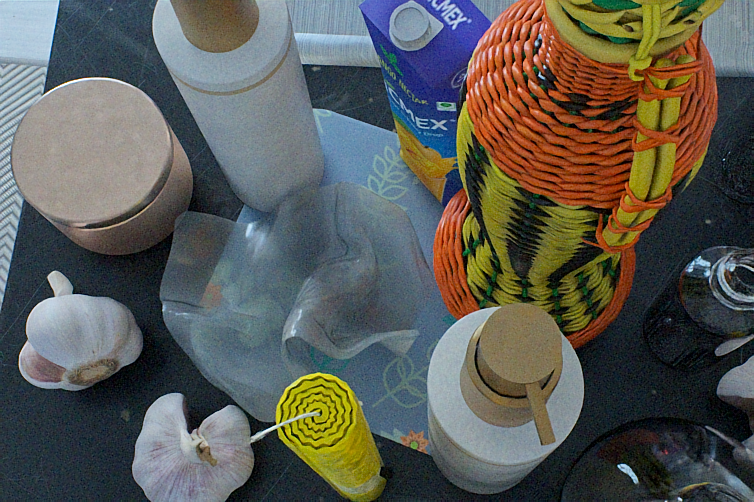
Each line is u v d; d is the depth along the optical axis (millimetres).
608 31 223
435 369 337
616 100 262
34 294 508
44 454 482
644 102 241
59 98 475
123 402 488
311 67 544
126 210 456
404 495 468
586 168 274
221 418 450
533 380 272
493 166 291
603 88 256
